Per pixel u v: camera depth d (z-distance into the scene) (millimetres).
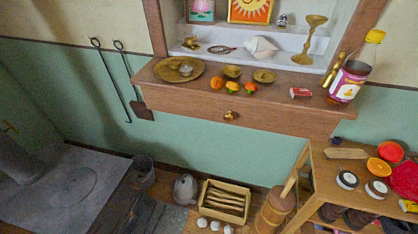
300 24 769
